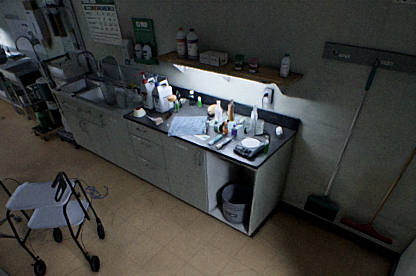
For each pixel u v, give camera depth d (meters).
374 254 2.336
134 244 2.565
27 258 2.512
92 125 3.078
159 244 2.549
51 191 2.051
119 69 2.973
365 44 1.503
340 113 1.841
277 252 2.412
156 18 2.328
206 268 2.334
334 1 1.468
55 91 3.119
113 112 2.567
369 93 1.648
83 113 3.039
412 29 1.326
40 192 2.050
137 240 2.598
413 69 1.415
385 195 1.986
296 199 2.594
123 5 2.467
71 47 3.418
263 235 2.558
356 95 1.704
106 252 2.514
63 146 3.959
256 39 1.895
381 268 2.234
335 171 2.076
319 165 2.203
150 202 2.971
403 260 2.023
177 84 2.668
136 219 2.798
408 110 1.564
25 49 4.346
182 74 2.545
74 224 2.148
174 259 2.419
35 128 4.162
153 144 2.497
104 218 2.834
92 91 3.062
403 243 2.125
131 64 2.918
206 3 1.958
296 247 2.438
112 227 2.736
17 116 4.874
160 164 2.636
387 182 1.917
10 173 3.544
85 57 3.336
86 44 3.208
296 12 1.627
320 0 1.508
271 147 1.976
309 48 1.711
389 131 1.705
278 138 2.061
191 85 2.560
